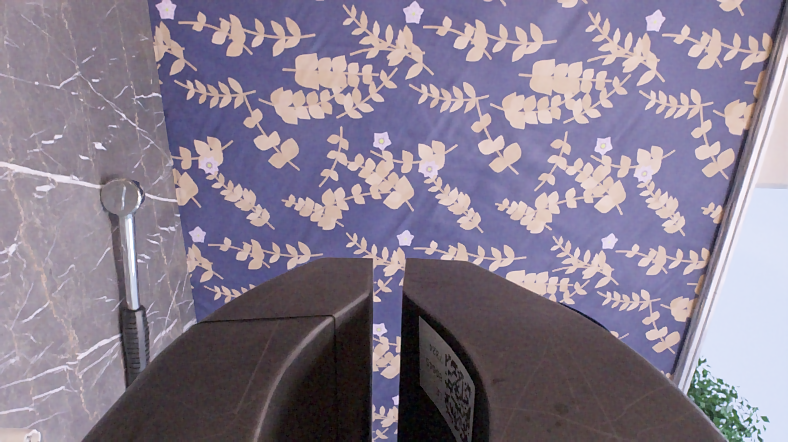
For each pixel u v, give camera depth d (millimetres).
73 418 452
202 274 728
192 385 52
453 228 702
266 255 716
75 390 455
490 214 694
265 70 614
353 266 97
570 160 664
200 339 61
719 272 713
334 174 669
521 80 622
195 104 630
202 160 659
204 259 718
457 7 587
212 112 634
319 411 70
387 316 759
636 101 633
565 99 631
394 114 637
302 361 62
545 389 53
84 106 463
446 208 690
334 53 607
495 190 680
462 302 76
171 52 604
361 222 697
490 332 65
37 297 402
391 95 628
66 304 441
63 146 433
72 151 446
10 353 372
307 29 596
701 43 605
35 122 396
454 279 89
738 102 634
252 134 646
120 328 535
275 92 625
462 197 683
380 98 629
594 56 611
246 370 55
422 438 81
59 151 428
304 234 703
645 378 55
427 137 650
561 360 58
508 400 51
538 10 589
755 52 609
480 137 650
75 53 446
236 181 671
